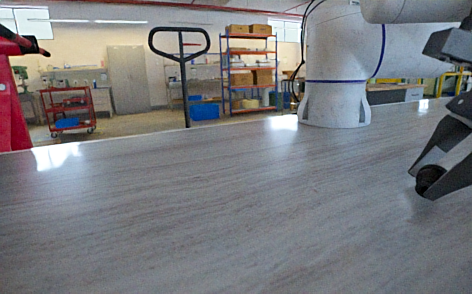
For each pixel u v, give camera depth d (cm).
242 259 16.8
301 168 32.8
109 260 16.8
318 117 56.2
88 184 29.5
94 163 37.1
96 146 46.8
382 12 25.6
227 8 651.5
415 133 48.2
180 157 38.9
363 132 50.4
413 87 248.6
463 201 22.4
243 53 534.7
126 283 14.8
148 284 14.7
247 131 54.7
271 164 34.6
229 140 47.9
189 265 16.3
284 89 848.8
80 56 554.1
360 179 28.6
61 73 544.5
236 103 525.1
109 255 17.3
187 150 42.4
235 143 45.7
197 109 470.7
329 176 29.9
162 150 42.8
